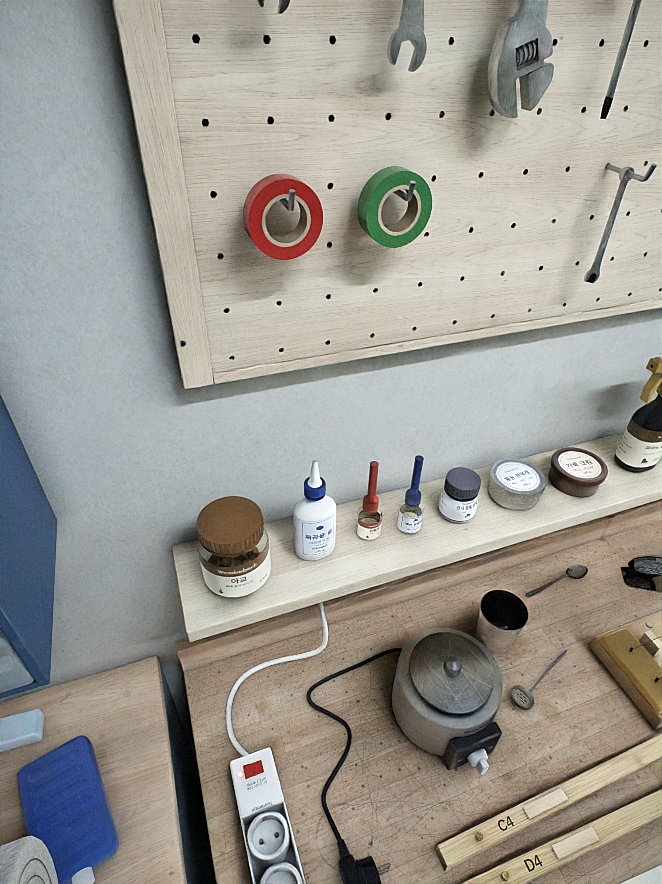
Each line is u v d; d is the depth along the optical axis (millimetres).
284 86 397
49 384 494
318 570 647
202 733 752
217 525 573
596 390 785
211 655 821
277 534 690
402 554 668
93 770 651
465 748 674
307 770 718
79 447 544
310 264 489
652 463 788
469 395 698
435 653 731
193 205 425
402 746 744
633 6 423
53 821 607
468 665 718
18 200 400
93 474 570
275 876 608
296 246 437
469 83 442
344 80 408
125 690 758
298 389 596
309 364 552
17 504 462
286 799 691
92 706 739
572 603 931
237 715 772
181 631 788
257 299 492
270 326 513
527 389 731
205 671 823
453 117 454
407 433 700
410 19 374
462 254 539
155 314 489
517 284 587
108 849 591
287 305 506
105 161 404
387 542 683
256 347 522
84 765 653
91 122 387
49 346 473
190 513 652
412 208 463
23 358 471
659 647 810
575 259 594
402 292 542
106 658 765
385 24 395
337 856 645
